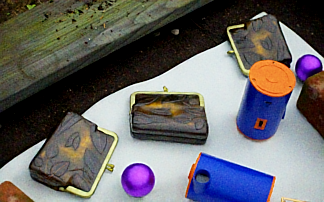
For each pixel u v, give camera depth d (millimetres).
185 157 711
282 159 716
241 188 619
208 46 845
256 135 719
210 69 811
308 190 687
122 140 723
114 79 794
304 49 849
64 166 663
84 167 674
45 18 767
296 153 723
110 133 714
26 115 742
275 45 807
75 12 777
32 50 726
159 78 795
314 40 869
